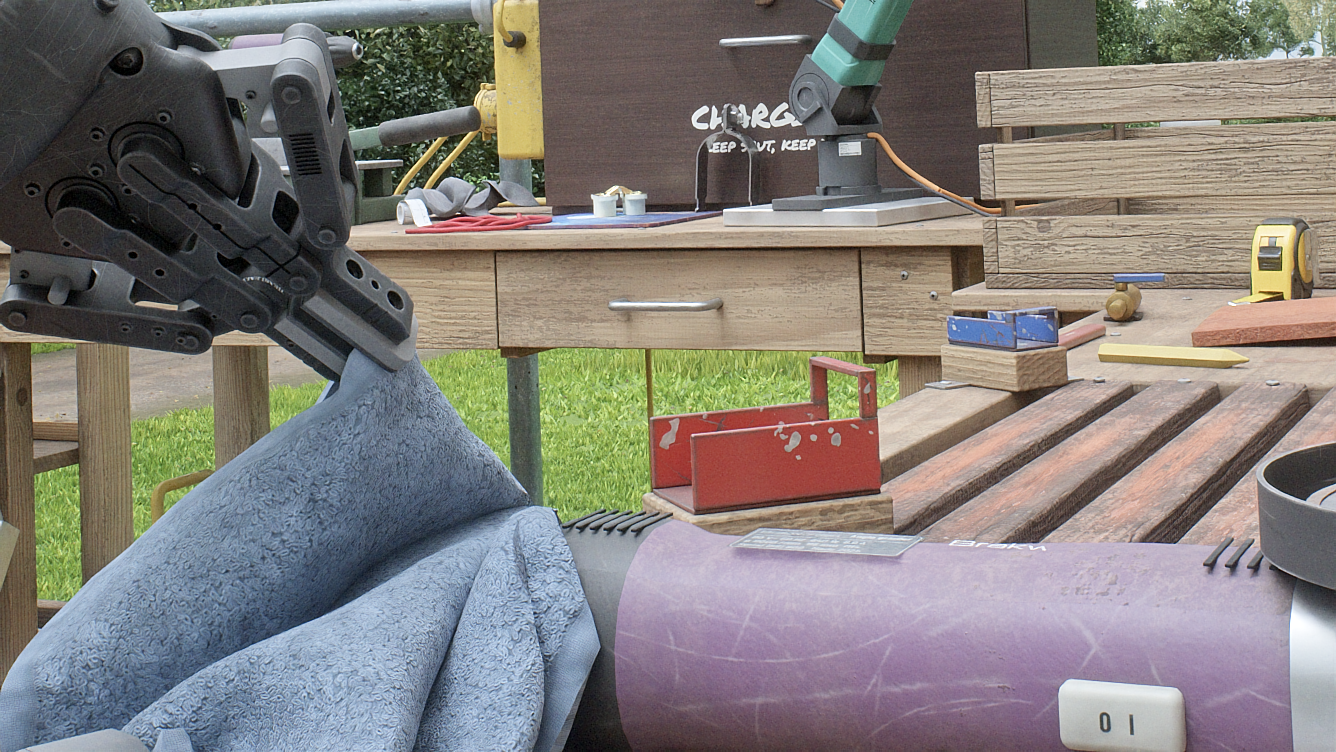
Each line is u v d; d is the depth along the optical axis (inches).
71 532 686.80
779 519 32.37
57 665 22.29
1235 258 70.49
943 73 90.61
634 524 22.79
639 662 21.58
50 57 20.07
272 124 21.22
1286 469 20.65
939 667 20.23
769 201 93.93
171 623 22.27
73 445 123.70
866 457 33.08
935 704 20.22
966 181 90.04
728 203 95.57
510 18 100.61
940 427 44.23
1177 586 19.72
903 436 43.27
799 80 86.38
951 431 44.65
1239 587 19.51
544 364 1120.04
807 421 34.95
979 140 89.84
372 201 99.95
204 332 22.72
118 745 19.75
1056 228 73.13
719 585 21.62
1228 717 18.94
